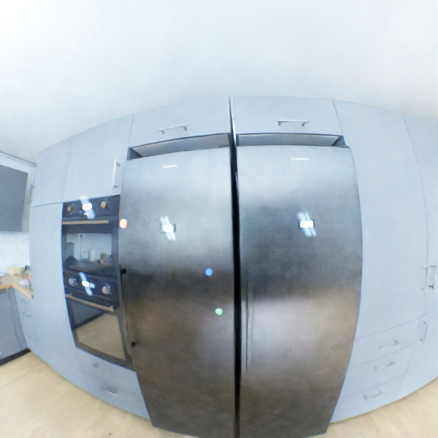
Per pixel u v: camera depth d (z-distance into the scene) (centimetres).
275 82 96.1
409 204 66.7
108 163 87.6
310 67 79.1
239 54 75.3
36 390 56.1
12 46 26.9
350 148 69.5
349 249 65.5
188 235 74.3
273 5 44.6
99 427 53.7
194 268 72.7
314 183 70.2
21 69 42.8
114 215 84.2
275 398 61.1
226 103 82.1
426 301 58.4
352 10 36.4
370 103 97.2
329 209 68.4
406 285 62.6
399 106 88.6
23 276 116.2
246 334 67.3
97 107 102.7
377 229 68.7
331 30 51.0
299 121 74.4
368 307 65.3
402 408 44.4
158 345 71.0
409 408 40.7
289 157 72.6
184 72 87.1
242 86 101.7
